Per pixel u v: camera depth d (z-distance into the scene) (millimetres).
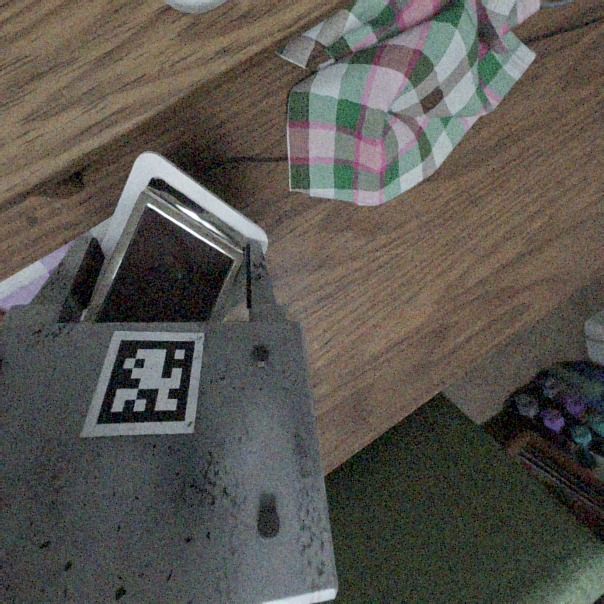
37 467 80
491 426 1438
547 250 398
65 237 273
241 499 83
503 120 345
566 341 1469
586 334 1482
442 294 376
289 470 89
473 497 334
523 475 327
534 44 334
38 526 73
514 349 1408
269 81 283
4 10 160
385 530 356
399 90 255
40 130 174
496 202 366
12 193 177
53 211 267
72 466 81
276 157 299
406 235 348
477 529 313
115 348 101
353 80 256
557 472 1188
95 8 168
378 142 275
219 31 182
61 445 83
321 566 77
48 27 165
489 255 380
